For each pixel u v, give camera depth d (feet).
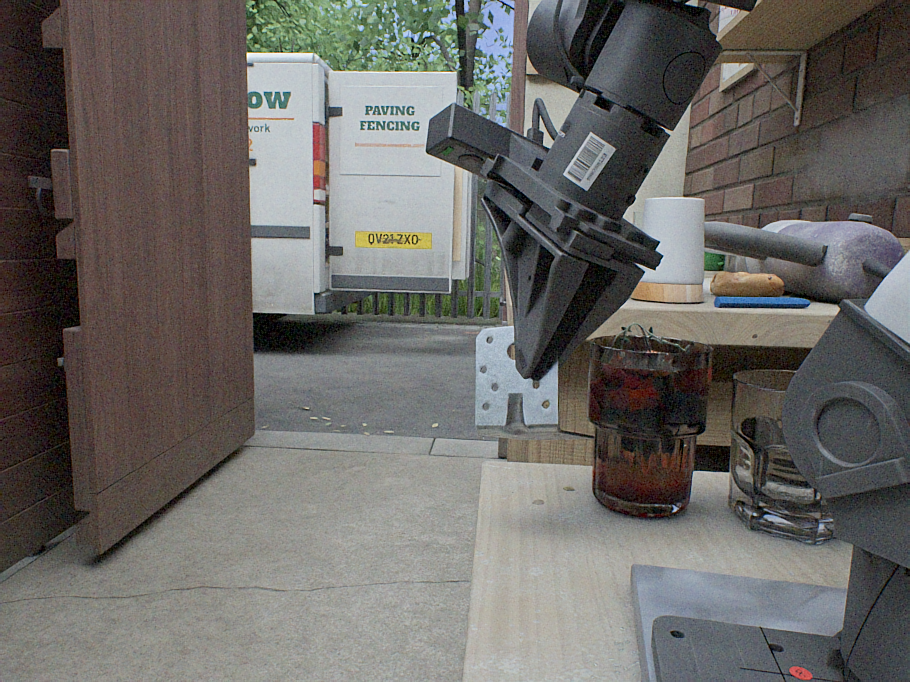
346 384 12.073
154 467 5.940
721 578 1.171
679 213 2.262
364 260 14.541
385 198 14.299
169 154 6.005
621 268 1.206
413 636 4.477
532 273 1.237
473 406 10.727
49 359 5.455
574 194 1.200
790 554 1.367
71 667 4.070
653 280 2.313
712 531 1.468
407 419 9.858
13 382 5.059
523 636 1.061
